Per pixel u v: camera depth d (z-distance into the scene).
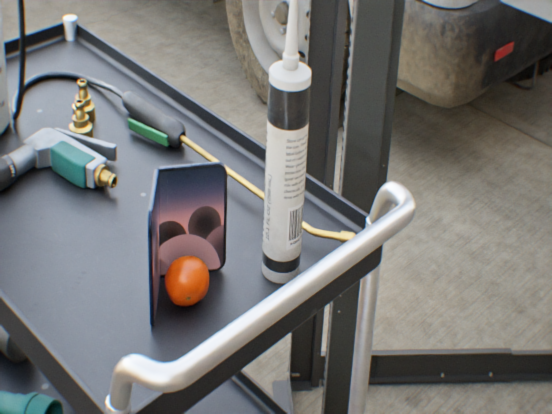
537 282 2.619
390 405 2.200
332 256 0.939
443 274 2.626
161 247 1.034
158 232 1.008
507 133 3.320
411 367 2.258
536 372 2.298
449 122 3.364
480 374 2.286
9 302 0.967
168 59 3.663
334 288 1.057
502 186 3.026
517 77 3.344
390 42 1.333
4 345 1.442
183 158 1.265
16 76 1.436
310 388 2.228
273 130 0.980
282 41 3.241
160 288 1.037
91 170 1.176
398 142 3.225
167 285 0.993
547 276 2.645
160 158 1.262
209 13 4.060
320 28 1.859
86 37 1.540
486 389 2.261
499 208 2.919
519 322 2.473
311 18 1.848
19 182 1.195
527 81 3.677
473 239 2.774
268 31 3.267
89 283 1.037
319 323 2.153
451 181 3.035
